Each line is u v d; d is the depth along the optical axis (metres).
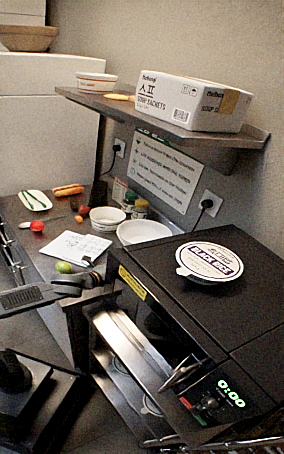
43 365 1.151
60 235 1.047
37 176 1.244
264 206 0.773
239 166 0.770
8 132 0.985
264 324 0.549
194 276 0.569
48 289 0.676
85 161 1.302
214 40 0.589
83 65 0.873
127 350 0.773
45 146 1.126
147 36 0.737
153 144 1.005
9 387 0.976
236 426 1.103
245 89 0.618
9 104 0.886
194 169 0.910
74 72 0.884
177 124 0.596
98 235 1.100
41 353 1.613
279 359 0.496
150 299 0.564
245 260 0.684
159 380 0.727
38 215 1.131
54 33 0.841
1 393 1.033
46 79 0.863
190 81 0.502
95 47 0.957
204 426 0.635
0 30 0.760
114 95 0.768
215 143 0.589
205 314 0.540
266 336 0.528
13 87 0.834
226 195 0.864
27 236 1.027
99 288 0.910
